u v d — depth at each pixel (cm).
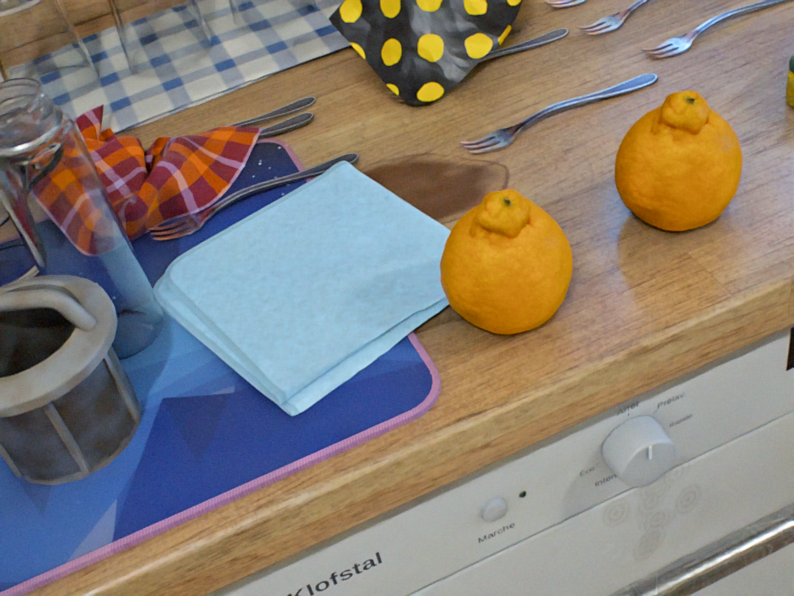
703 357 56.3
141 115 78.5
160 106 79.0
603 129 67.9
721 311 54.6
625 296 56.4
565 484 62.6
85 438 51.6
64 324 54.9
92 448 52.2
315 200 66.2
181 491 51.3
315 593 59.1
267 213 66.1
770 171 61.9
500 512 60.9
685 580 64.6
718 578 65.2
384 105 74.6
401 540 59.4
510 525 62.8
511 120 70.5
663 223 57.7
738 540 65.8
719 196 56.1
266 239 64.2
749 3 76.2
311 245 63.0
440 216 64.1
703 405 63.4
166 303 61.4
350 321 57.5
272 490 50.8
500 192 51.7
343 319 57.7
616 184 58.8
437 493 58.1
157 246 66.4
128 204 63.5
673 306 55.2
